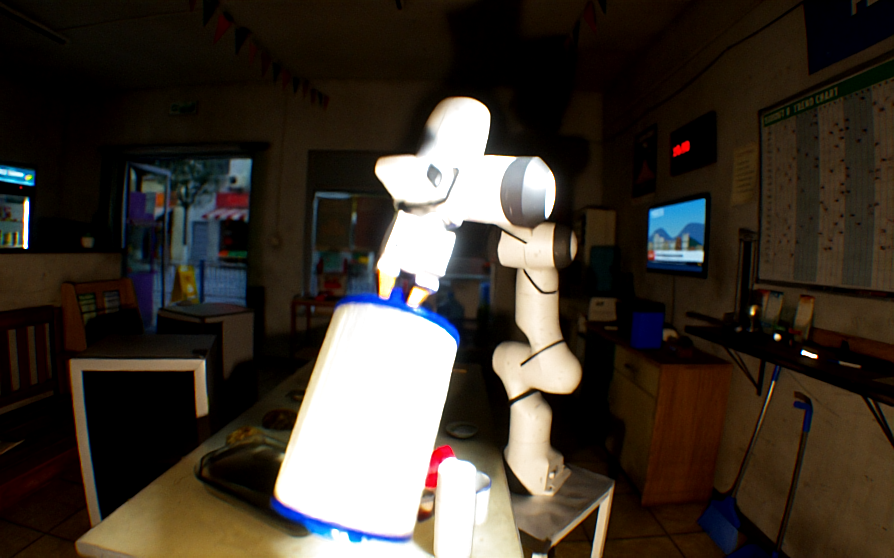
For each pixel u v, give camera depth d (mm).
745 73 1902
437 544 670
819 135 1418
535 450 1054
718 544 1614
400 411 398
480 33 3159
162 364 1324
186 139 4221
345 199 4398
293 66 3838
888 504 1008
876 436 1104
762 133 1781
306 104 4213
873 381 925
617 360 2561
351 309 444
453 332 469
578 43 3186
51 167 4060
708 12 2194
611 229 3776
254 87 4201
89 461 1215
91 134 4209
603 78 3821
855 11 1183
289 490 361
